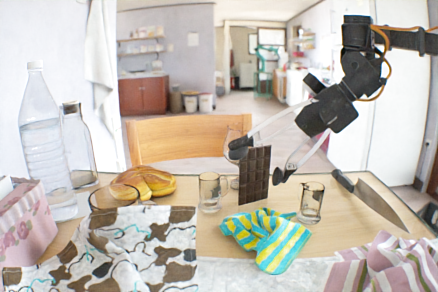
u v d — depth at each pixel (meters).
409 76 1.594
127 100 4.892
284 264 0.333
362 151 1.808
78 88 1.225
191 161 2.701
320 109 0.387
